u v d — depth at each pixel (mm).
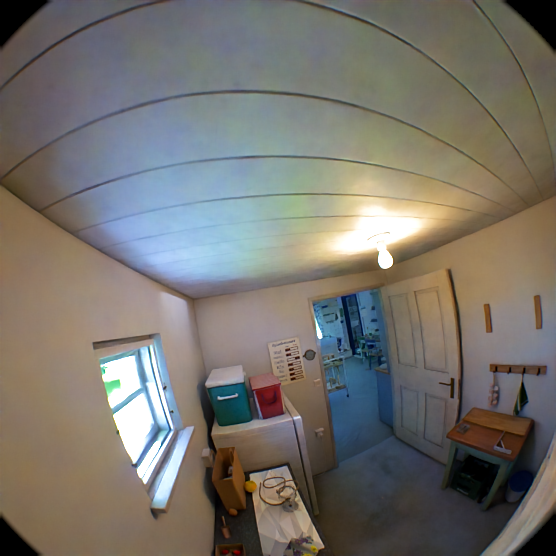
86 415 242
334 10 64
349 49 110
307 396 1763
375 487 1148
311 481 1049
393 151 292
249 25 82
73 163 160
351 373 4691
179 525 293
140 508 217
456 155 278
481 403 923
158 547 145
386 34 81
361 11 59
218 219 467
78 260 336
